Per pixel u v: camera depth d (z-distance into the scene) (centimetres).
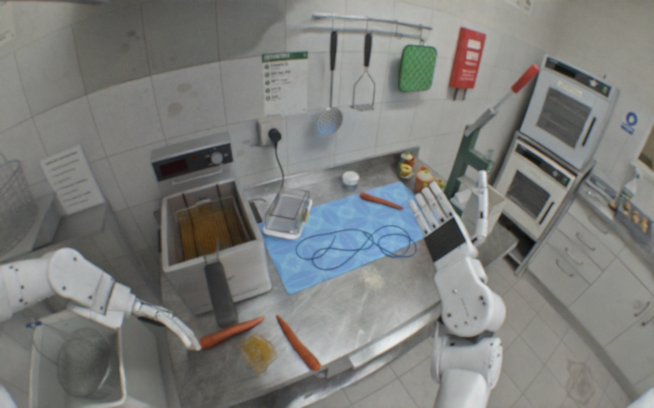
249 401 97.4
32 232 41.0
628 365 86.4
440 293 37.0
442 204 48.8
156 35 51.3
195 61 61.2
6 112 34.4
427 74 94.4
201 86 66.3
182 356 51.2
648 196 103.5
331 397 118.0
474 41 96.9
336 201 98.9
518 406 105.1
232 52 64.8
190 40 57.0
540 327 144.9
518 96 148.8
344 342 58.8
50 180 51.4
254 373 51.1
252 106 77.9
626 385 86.9
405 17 81.3
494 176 198.8
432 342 143.5
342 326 62.1
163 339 91.1
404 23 78.4
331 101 82.9
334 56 73.4
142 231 81.8
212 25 57.4
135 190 72.6
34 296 23.0
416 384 123.5
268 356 54.6
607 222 106.9
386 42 85.0
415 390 120.8
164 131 68.0
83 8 35.7
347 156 109.5
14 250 35.4
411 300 68.5
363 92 94.1
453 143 141.1
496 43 109.5
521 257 179.6
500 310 33.5
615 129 119.5
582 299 126.9
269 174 96.4
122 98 55.7
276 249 79.6
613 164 127.6
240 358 53.4
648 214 104.9
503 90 136.0
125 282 89.0
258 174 94.0
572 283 134.4
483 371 28.0
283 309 64.6
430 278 74.3
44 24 30.9
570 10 116.7
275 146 82.7
